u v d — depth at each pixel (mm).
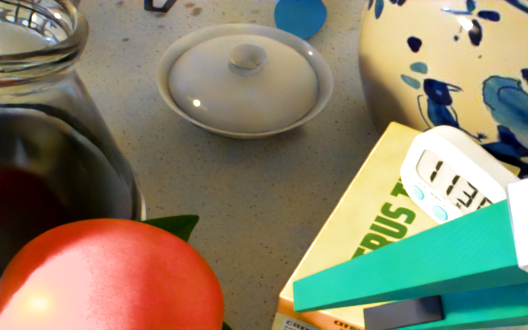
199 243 529
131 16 621
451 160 415
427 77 486
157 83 534
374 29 512
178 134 572
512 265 281
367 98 558
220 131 523
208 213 543
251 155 574
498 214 291
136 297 376
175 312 385
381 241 443
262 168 570
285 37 580
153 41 612
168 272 391
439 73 480
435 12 471
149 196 540
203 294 403
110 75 587
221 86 531
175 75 540
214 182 557
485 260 287
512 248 283
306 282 330
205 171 560
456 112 490
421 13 476
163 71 543
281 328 445
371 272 313
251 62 545
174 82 538
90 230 393
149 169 552
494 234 289
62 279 371
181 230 472
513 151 500
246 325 505
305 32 638
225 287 516
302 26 644
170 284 388
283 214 554
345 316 415
